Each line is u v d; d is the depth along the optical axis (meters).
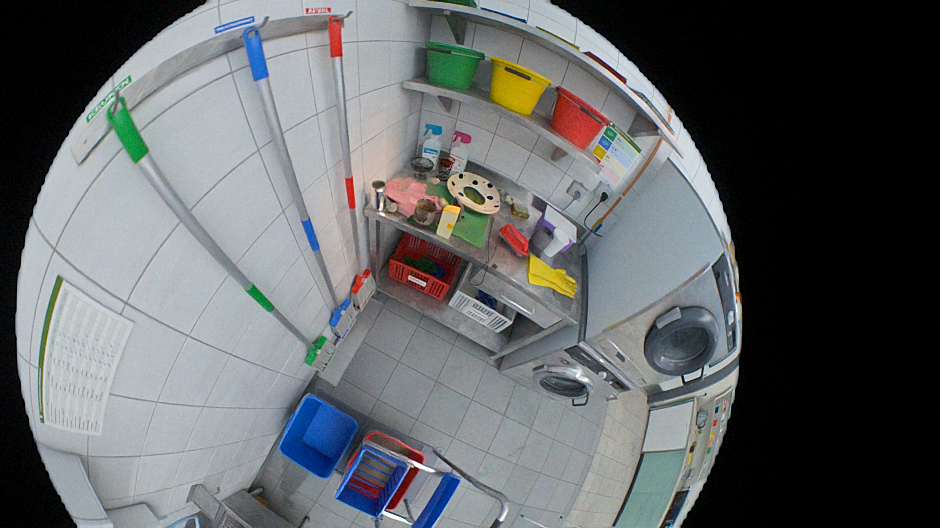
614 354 0.641
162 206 0.230
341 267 1.070
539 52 0.234
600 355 0.721
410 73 0.543
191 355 0.447
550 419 1.420
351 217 0.810
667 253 0.283
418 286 1.552
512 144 0.752
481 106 0.499
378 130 0.671
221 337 0.537
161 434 0.384
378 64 0.401
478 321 1.465
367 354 1.611
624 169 0.418
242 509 0.864
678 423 0.653
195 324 0.432
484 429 1.426
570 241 0.769
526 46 0.242
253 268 0.545
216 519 0.752
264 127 0.317
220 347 0.548
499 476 1.296
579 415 1.409
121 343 0.235
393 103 0.619
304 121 0.394
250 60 0.146
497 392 1.513
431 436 1.421
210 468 0.664
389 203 0.915
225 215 0.376
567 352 0.859
